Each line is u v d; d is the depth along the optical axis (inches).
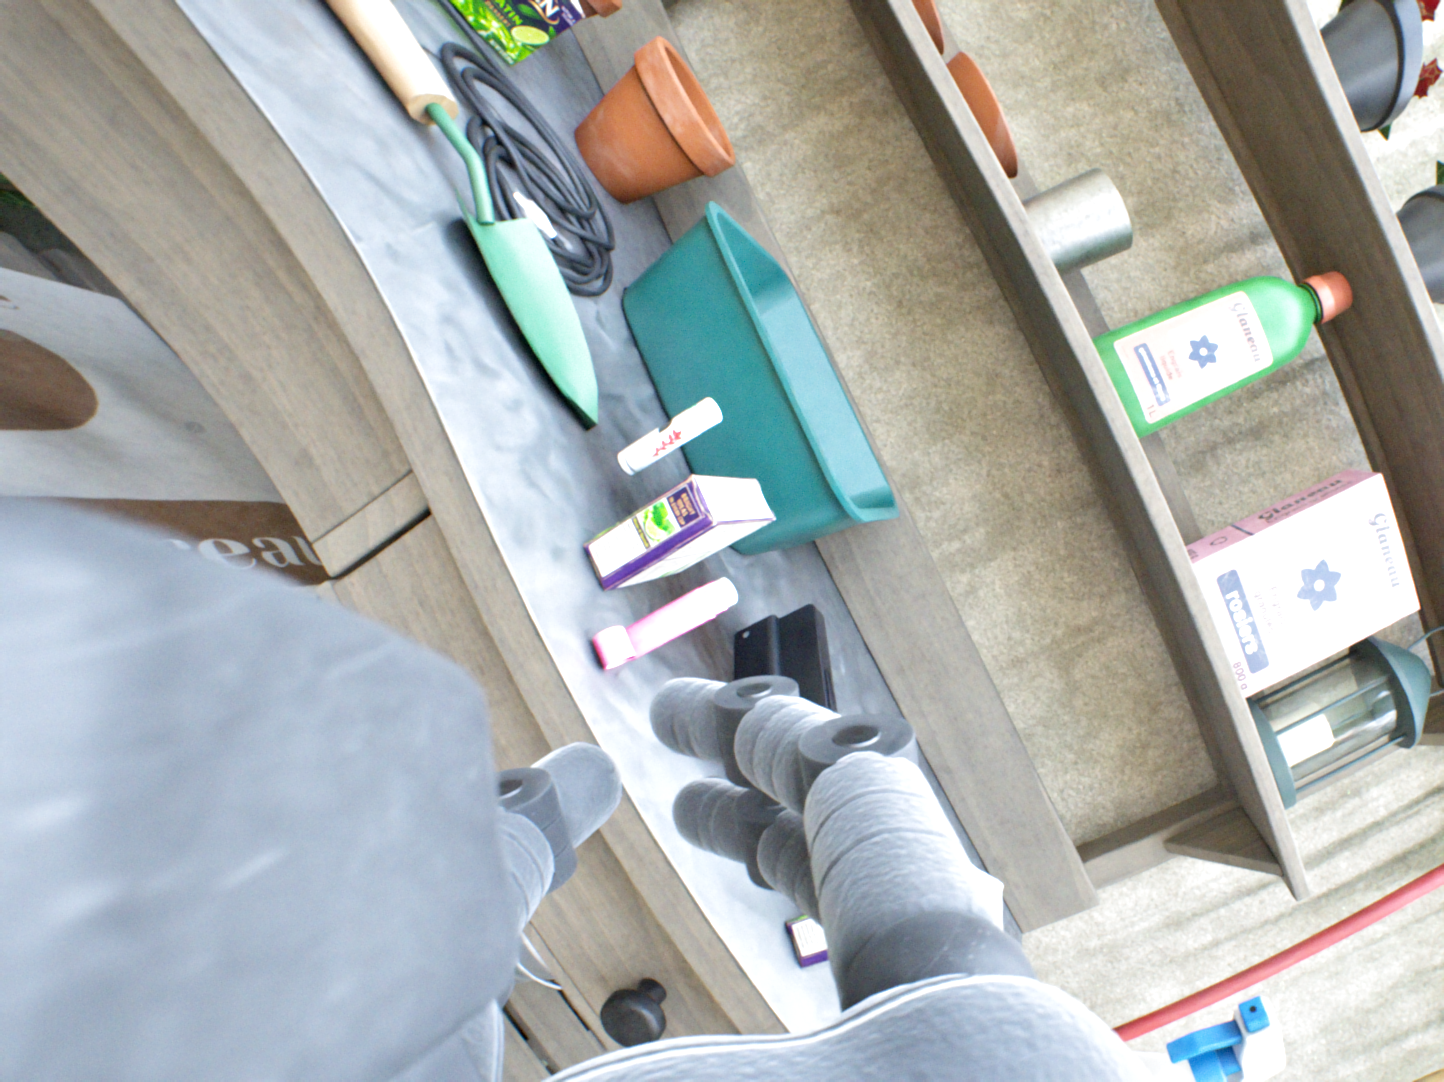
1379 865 31.97
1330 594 23.06
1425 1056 34.21
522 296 13.45
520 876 4.87
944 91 19.08
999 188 19.62
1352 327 23.63
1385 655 23.12
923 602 27.44
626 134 19.29
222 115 9.32
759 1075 2.07
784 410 17.98
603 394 15.75
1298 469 28.63
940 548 30.26
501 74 16.36
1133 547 27.25
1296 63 18.69
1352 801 31.37
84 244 10.70
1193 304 21.84
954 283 28.09
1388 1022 33.87
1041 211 21.05
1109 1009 34.42
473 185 12.44
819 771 4.92
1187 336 21.76
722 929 11.58
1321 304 21.59
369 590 11.56
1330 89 18.27
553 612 11.08
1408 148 25.54
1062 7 25.37
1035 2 25.40
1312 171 20.85
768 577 21.36
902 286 28.23
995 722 28.20
